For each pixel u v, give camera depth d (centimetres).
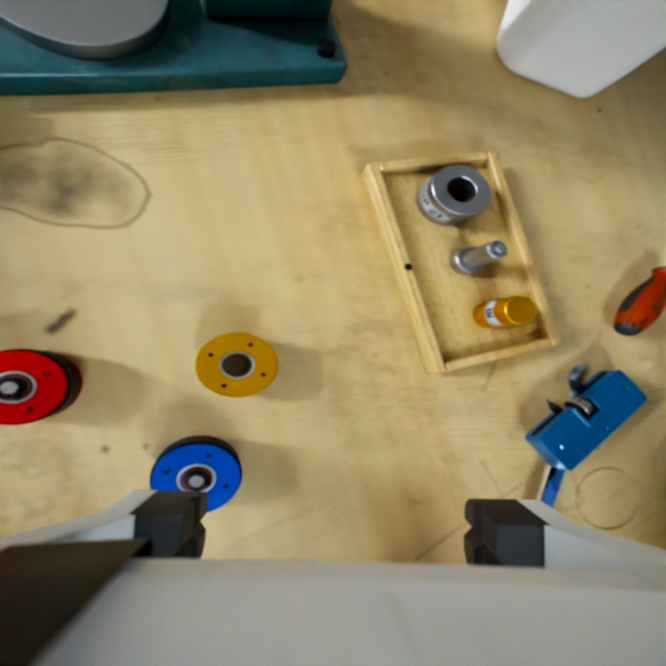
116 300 27.1
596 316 35.4
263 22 28.6
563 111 36.4
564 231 35.4
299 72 29.4
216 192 29.1
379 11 33.2
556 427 30.7
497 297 32.0
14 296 25.8
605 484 34.1
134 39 25.5
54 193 26.8
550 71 33.9
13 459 25.1
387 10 33.4
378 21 33.1
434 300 30.8
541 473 32.9
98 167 27.5
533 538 7.9
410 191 31.1
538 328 32.6
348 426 29.8
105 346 26.7
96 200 27.3
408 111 33.1
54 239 26.6
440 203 28.8
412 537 30.1
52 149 27.0
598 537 7.4
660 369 36.4
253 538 27.7
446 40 34.4
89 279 26.8
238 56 28.0
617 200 36.9
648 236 37.4
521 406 33.0
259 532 27.8
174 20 27.3
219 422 27.8
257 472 28.1
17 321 25.7
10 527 24.8
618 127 37.6
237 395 26.1
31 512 25.0
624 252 36.6
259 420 28.4
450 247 31.5
